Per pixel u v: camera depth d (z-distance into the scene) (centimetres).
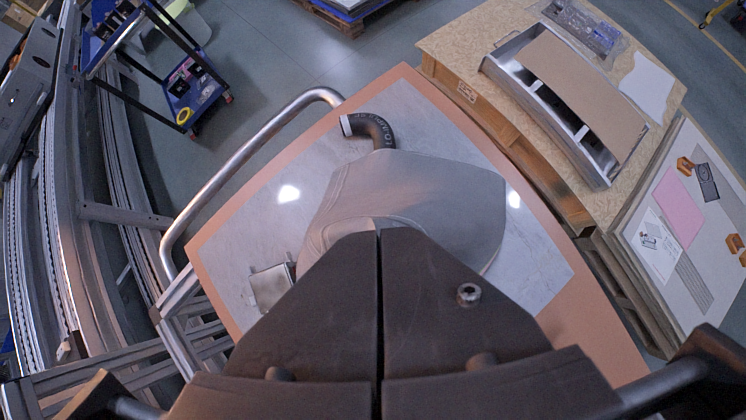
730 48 86.5
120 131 121.0
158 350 46.0
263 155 126.6
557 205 88.0
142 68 117.7
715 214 60.0
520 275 23.1
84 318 48.9
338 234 12.1
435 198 15.7
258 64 140.1
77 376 25.8
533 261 23.1
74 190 69.2
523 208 24.2
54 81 81.3
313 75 130.8
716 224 59.3
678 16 98.9
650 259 65.2
